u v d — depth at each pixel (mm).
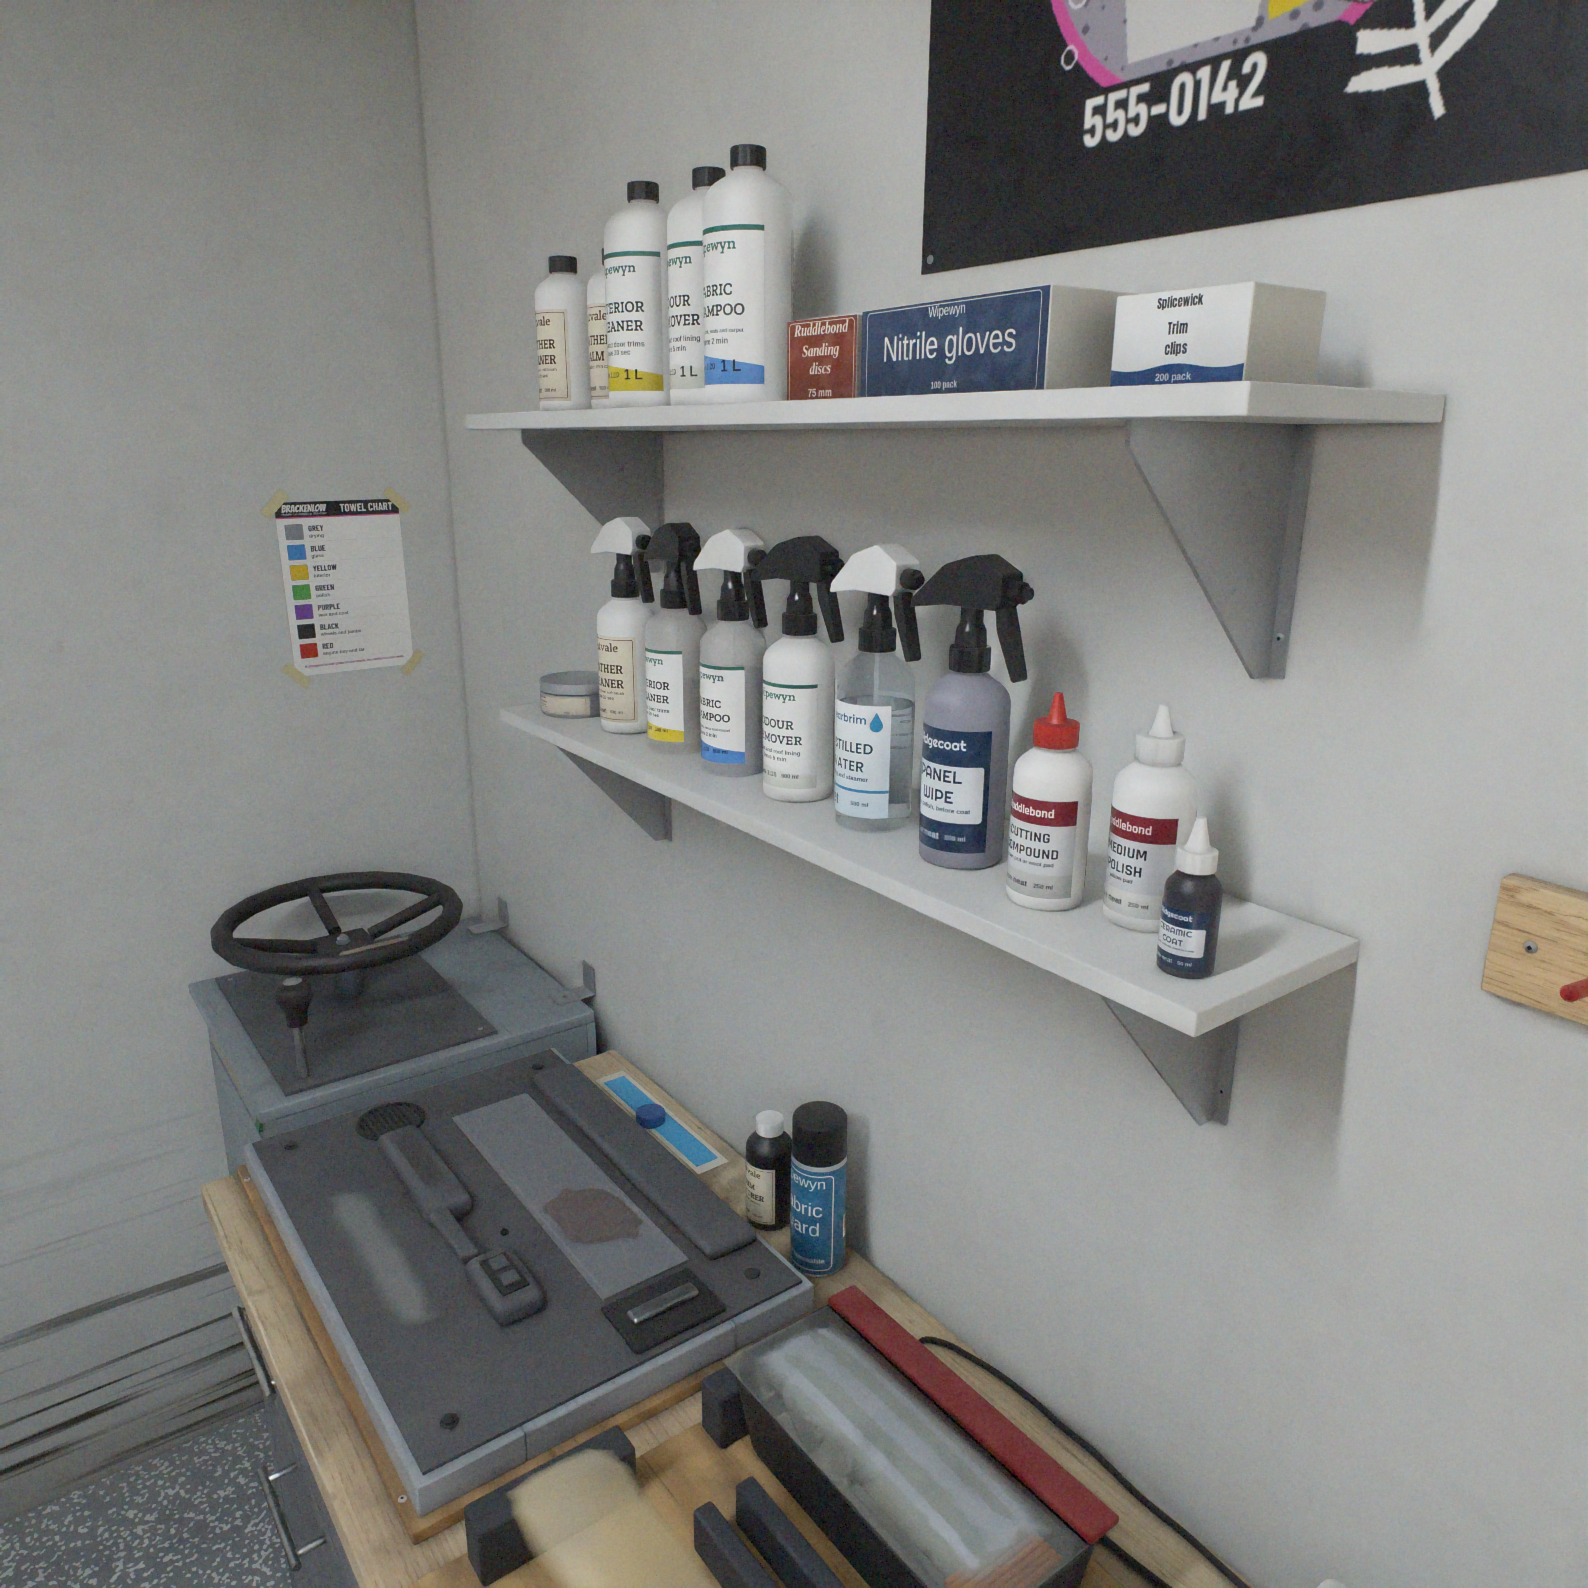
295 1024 1668
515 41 1658
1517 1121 789
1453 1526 875
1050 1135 1151
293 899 2037
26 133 1656
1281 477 830
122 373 1790
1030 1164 1181
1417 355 760
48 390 1740
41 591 1793
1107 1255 1116
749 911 1535
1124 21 887
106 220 1734
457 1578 996
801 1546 978
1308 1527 980
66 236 1710
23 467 1744
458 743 2253
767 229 1089
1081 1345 1165
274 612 2000
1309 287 810
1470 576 756
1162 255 896
